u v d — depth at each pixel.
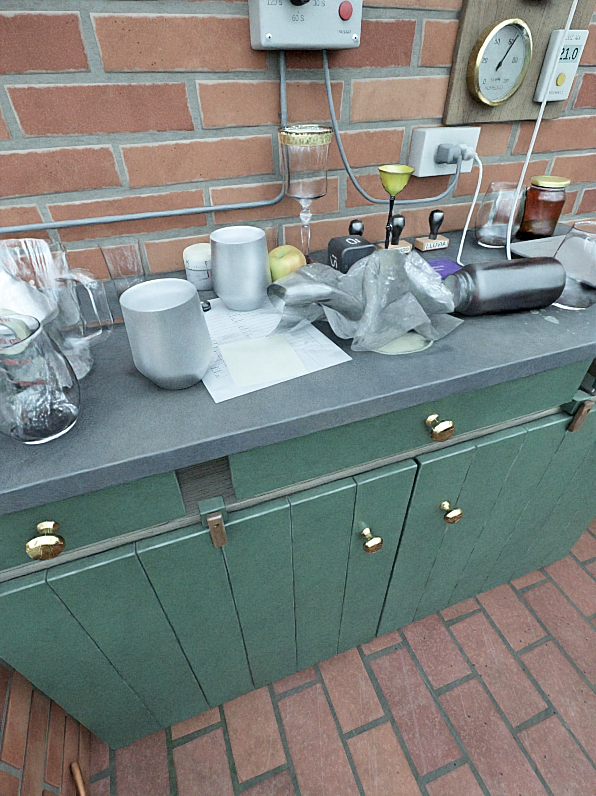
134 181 0.645
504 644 1.041
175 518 0.482
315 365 0.498
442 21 0.662
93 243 0.678
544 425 0.661
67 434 0.409
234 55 0.597
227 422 0.420
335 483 0.573
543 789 0.831
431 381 0.471
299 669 0.926
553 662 1.007
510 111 0.773
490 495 0.740
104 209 0.654
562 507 0.902
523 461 0.707
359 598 0.808
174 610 0.599
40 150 0.585
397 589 0.849
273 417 0.425
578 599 1.127
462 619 1.091
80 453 0.388
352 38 0.583
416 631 1.067
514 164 0.863
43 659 0.556
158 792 0.835
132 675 0.670
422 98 0.720
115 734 0.784
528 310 0.605
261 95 0.637
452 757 0.872
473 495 0.717
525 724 0.914
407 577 0.830
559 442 0.712
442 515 0.720
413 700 0.951
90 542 0.456
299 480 0.521
